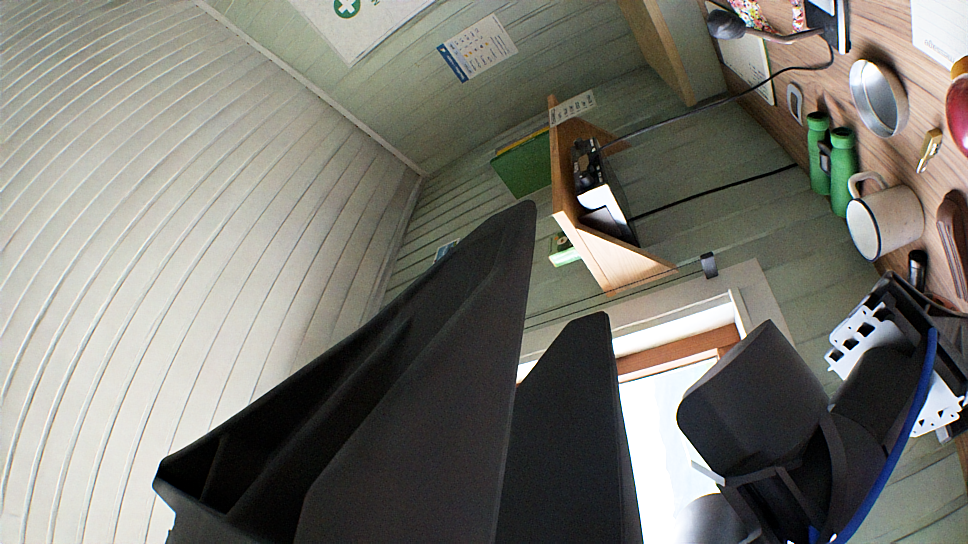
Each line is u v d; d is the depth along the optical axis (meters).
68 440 0.378
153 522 0.488
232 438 0.060
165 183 0.820
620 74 1.453
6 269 0.296
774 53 0.507
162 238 0.779
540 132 0.984
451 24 1.300
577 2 1.210
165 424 0.632
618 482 0.075
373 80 1.489
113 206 0.648
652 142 1.044
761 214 0.681
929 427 0.127
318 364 0.068
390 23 1.141
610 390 0.090
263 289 1.026
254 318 0.974
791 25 0.391
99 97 0.599
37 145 0.386
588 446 0.084
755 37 0.525
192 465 0.060
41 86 0.356
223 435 0.059
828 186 0.494
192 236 0.868
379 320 0.074
